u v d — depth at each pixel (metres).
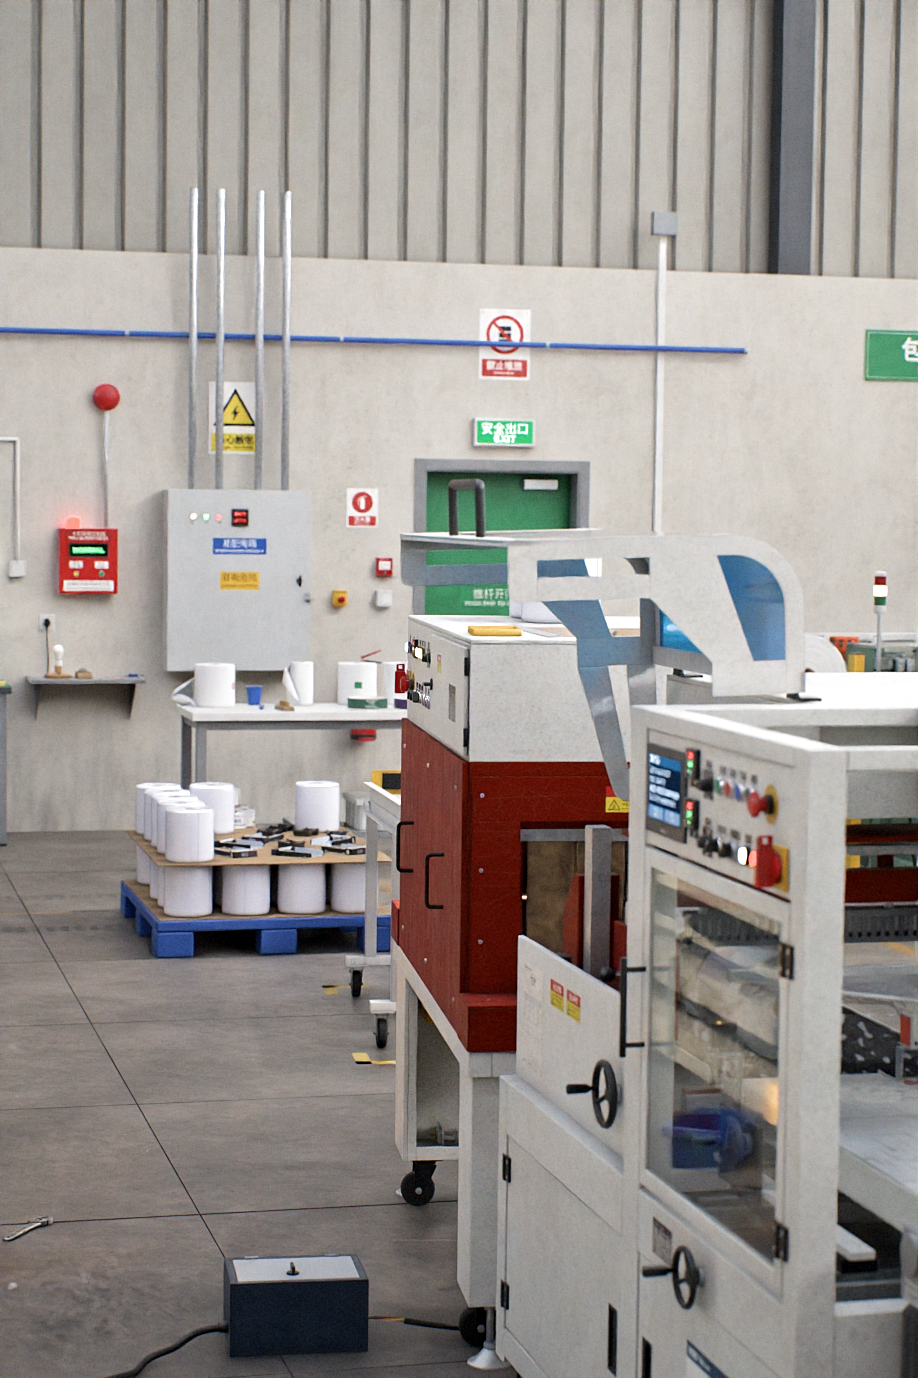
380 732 15.233
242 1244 6.624
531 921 5.793
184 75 14.869
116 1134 7.755
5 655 14.685
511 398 15.283
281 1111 8.075
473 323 15.197
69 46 14.705
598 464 15.437
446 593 15.430
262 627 14.828
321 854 11.106
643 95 15.523
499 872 5.750
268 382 14.934
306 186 15.080
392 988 9.015
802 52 15.563
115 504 14.774
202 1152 7.554
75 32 14.734
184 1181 7.230
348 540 15.109
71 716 14.797
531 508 15.518
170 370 14.796
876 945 11.293
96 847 14.147
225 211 14.978
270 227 15.046
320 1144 7.667
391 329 15.084
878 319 15.795
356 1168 7.395
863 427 15.820
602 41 15.450
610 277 15.376
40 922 11.618
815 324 15.701
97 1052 8.902
